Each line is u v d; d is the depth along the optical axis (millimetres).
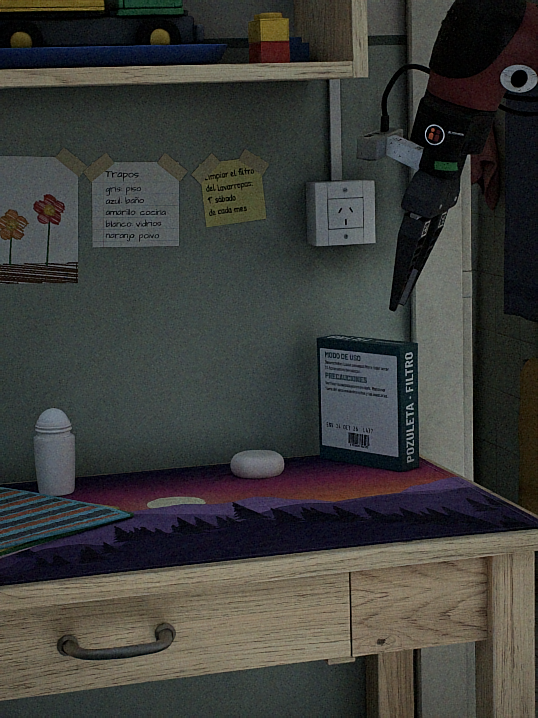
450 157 1894
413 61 2064
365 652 1720
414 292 2109
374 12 2057
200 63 1818
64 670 1628
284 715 2156
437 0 2061
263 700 2144
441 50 1851
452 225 2109
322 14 1924
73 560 1651
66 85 1753
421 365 2124
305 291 2083
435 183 1896
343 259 2091
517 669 1757
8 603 1568
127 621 1639
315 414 2109
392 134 1943
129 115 1989
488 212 4424
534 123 3888
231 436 2082
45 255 1983
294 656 1695
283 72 1817
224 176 2032
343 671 2171
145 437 2050
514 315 4314
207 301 2048
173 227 2022
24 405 2002
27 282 1981
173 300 2036
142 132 1996
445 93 1857
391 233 2104
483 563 1745
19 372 1994
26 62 1759
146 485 1960
